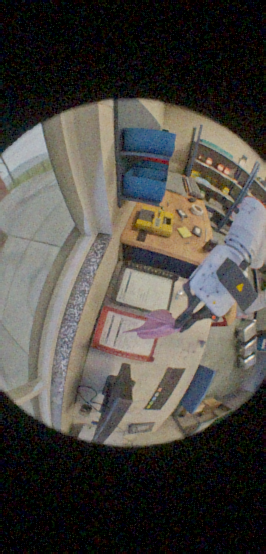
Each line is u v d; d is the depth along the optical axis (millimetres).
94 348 576
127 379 288
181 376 474
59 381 263
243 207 118
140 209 758
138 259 946
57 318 352
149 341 596
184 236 664
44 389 191
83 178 256
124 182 353
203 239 680
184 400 375
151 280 730
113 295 674
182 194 887
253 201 91
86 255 482
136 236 664
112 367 531
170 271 965
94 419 282
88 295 437
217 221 1919
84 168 224
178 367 521
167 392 425
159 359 553
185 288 192
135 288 710
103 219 439
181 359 543
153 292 703
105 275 603
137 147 205
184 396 413
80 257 442
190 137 635
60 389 242
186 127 454
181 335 608
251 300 82
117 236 613
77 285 433
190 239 672
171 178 1045
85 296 419
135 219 717
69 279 408
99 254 483
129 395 185
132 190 382
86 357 561
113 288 716
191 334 606
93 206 380
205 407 480
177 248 641
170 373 496
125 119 103
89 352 563
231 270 95
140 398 424
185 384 453
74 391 372
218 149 474
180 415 572
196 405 252
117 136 155
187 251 637
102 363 539
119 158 243
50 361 286
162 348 582
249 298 84
